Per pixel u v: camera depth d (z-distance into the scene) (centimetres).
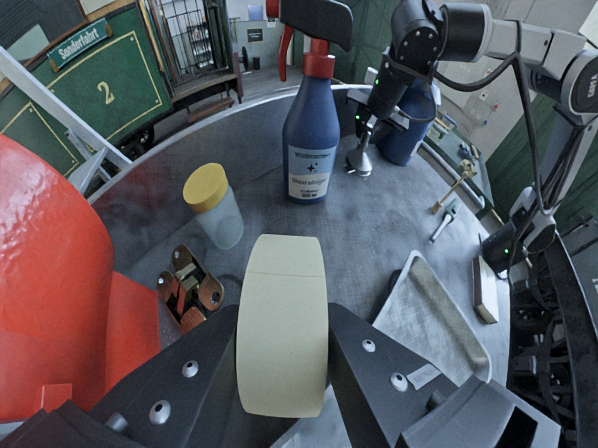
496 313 13.4
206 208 13.9
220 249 20.4
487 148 144.1
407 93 23.9
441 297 16.1
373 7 217.1
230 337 5.3
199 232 21.5
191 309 13.1
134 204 13.7
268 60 493.4
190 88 121.8
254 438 10.0
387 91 18.0
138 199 13.9
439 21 7.7
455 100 159.3
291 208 24.9
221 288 14.7
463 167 43.7
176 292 13.1
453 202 27.0
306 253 8.8
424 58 10.9
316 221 23.9
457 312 14.1
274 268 7.8
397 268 20.4
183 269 14.5
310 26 9.3
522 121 85.8
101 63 45.8
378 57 275.5
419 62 11.6
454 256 21.8
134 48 60.1
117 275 9.7
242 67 453.3
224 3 86.7
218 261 19.5
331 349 6.2
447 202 29.9
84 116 51.7
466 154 49.5
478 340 11.5
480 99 126.4
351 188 28.3
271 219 23.6
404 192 29.4
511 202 133.9
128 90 73.6
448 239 23.8
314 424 11.0
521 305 61.0
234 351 5.6
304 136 16.4
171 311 12.8
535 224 10.1
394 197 28.2
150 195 15.0
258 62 446.3
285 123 16.8
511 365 46.1
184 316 12.6
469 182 37.1
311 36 10.0
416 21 8.6
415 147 30.2
